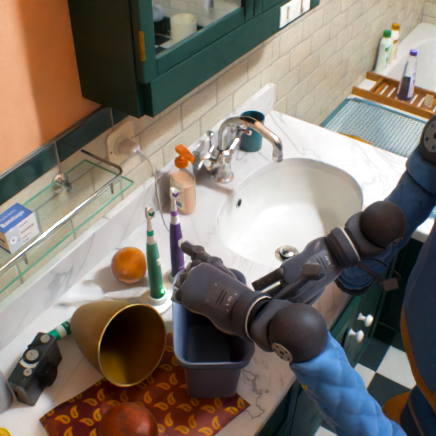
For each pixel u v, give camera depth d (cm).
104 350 106.8
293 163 155.5
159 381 102.2
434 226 94.9
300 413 132.3
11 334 107.6
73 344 108.3
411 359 103.0
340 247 83.3
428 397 97.9
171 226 109.2
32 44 89.5
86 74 99.9
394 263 173.0
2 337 105.6
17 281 106.9
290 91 184.0
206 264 77.6
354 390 68.3
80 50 97.1
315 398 69.2
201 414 97.2
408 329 107.1
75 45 97.1
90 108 107.9
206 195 142.0
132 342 106.6
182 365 89.6
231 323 73.1
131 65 91.9
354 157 154.3
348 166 151.2
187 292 75.9
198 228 133.0
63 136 102.9
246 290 74.7
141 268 116.4
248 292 73.1
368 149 157.2
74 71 100.3
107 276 121.7
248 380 102.7
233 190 144.0
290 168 156.6
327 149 157.0
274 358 106.3
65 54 96.7
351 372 68.1
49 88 96.7
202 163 134.7
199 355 105.9
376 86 236.4
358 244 83.9
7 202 97.1
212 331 110.3
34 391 97.1
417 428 116.5
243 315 70.3
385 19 243.4
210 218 135.6
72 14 93.0
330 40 196.9
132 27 87.5
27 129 96.0
